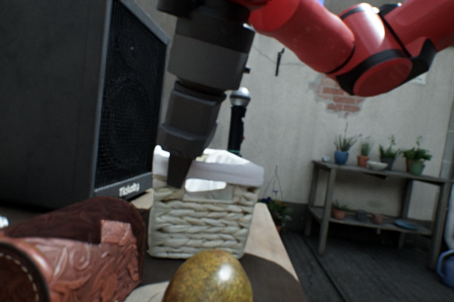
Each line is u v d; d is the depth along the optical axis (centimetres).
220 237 36.9
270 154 260.0
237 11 25.6
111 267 22.6
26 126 44.2
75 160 42.8
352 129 252.9
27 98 44.0
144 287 28.9
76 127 42.5
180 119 28.2
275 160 259.9
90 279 19.9
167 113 28.5
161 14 192.3
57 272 17.1
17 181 45.0
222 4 24.9
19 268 16.5
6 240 17.0
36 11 43.1
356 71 36.6
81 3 41.5
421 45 34.4
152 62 64.0
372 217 236.3
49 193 43.9
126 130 52.5
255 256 39.7
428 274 202.2
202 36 25.0
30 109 44.0
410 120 248.5
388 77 36.2
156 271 32.4
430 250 209.6
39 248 17.3
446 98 245.1
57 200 43.7
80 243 19.9
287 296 30.4
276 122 258.0
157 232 34.9
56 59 42.7
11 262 16.6
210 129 31.6
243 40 26.2
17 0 43.6
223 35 25.0
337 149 238.9
